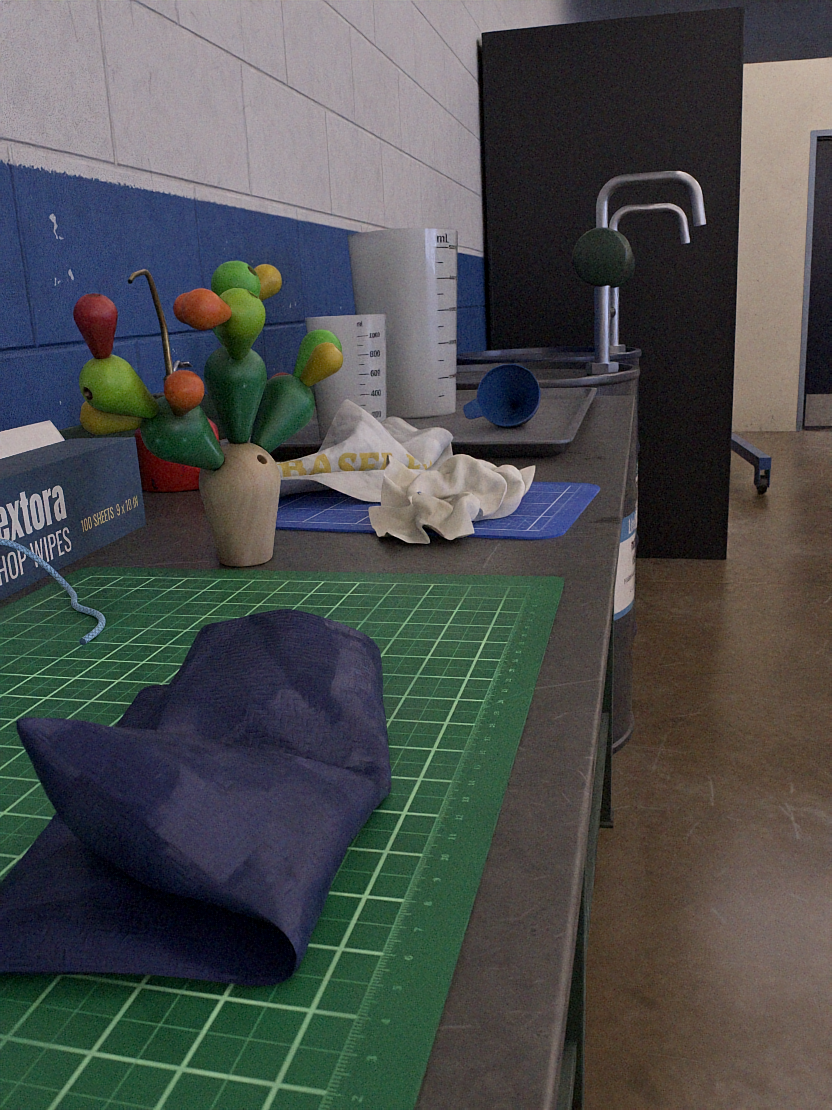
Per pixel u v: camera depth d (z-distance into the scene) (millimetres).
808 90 6221
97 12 1045
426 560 680
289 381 707
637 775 2073
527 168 3454
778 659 2676
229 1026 240
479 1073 225
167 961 255
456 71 3033
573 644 503
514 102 3400
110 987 256
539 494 876
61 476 706
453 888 294
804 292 6577
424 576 631
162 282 1210
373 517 773
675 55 3236
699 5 9944
